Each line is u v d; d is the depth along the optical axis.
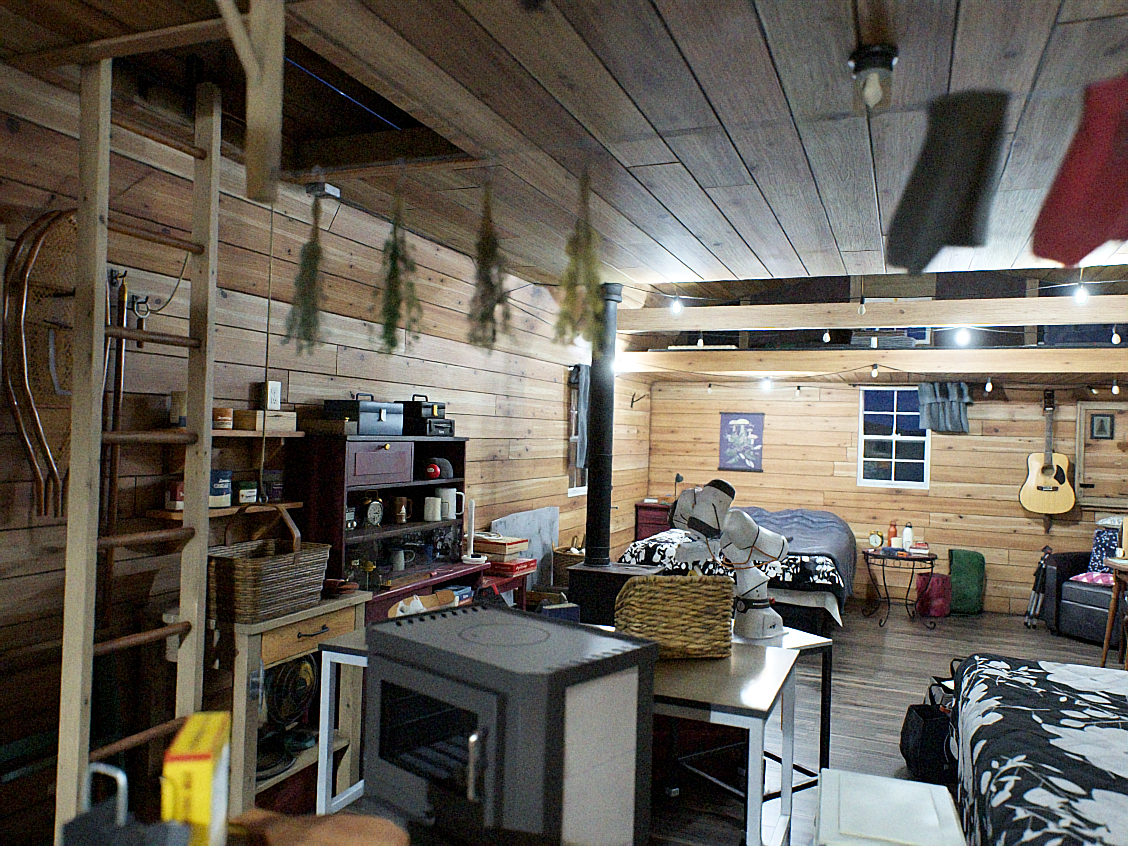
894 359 6.429
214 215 2.507
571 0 1.778
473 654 1.799
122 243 2.719
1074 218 0.937
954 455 7.431
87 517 2.149
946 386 7.316
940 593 6.977
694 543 3.470
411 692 1.980
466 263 4.463
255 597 2.678
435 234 3.956
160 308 2.783
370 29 1.934
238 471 3.268
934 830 1.908
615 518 7.531
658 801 3.315
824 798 2.070
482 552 4.941
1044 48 1.940
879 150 2.632
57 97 2.328
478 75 2.165
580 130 2.535
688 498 3.011
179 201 2.812
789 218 3.473
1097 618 6.128
